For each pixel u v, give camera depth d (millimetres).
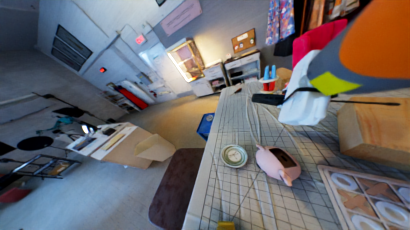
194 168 562
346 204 181
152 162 1587
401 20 57
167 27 2098
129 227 969
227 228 204
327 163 238
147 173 1440
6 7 1883
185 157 652
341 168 223
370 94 337
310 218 186
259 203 227
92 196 1481
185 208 425
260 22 1751
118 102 4684
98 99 4723
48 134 3427
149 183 1290
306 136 305
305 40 1154
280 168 208
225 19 1818
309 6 1248
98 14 2203
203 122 953
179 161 643
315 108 151
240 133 411
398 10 57
